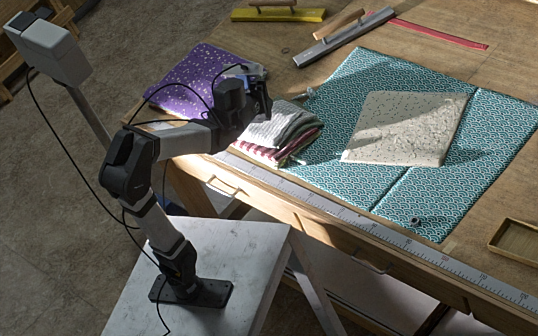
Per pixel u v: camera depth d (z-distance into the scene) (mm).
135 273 2490
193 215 3215
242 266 2393
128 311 2418
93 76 4540
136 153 2096
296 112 2667
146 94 2935
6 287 3848
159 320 2368
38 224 4020
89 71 3172
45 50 3080
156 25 4637
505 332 2266
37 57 3183
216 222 2513
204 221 2528
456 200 2363
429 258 2280
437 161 2445
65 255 3857
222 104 2281
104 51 4638
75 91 3300
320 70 2815
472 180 2386
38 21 3160
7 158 4358
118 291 3648
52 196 4102
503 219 2285
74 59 3119
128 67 4499
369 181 2489
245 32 3036
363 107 2662
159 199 3738
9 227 4065
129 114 2963
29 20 3181
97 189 4041
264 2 2993
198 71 2921
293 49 2912
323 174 2555
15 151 4372
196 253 2320
